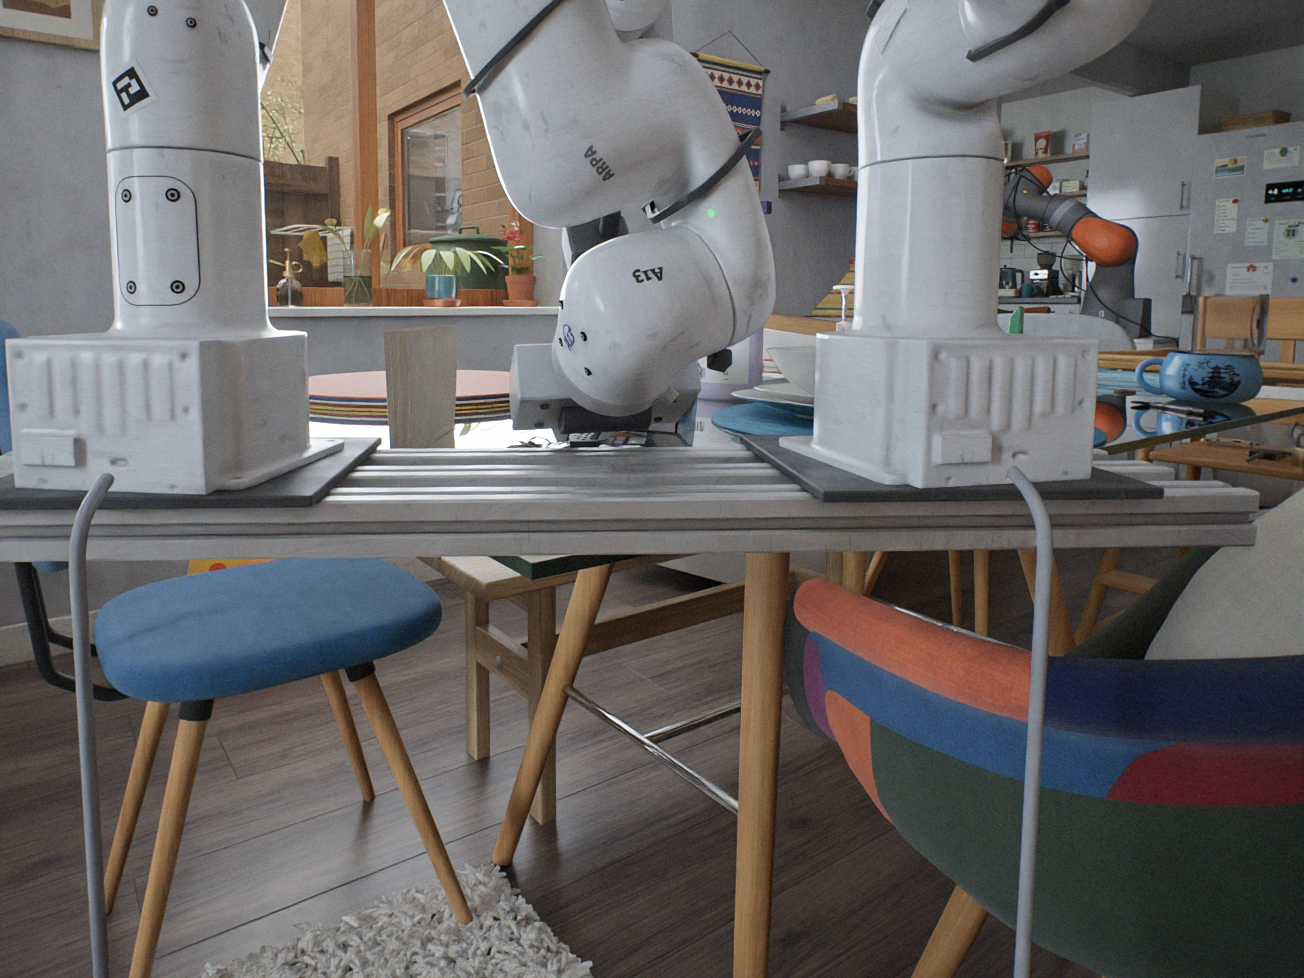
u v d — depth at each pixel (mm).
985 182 460
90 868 359
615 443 671
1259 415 977
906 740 606
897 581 2642
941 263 461
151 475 408
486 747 1612
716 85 3139
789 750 1645
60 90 1991
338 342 2419
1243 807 447
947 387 422
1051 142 6174
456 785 1522
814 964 1114
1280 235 4564
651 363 429
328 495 437
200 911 1205
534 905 1220
